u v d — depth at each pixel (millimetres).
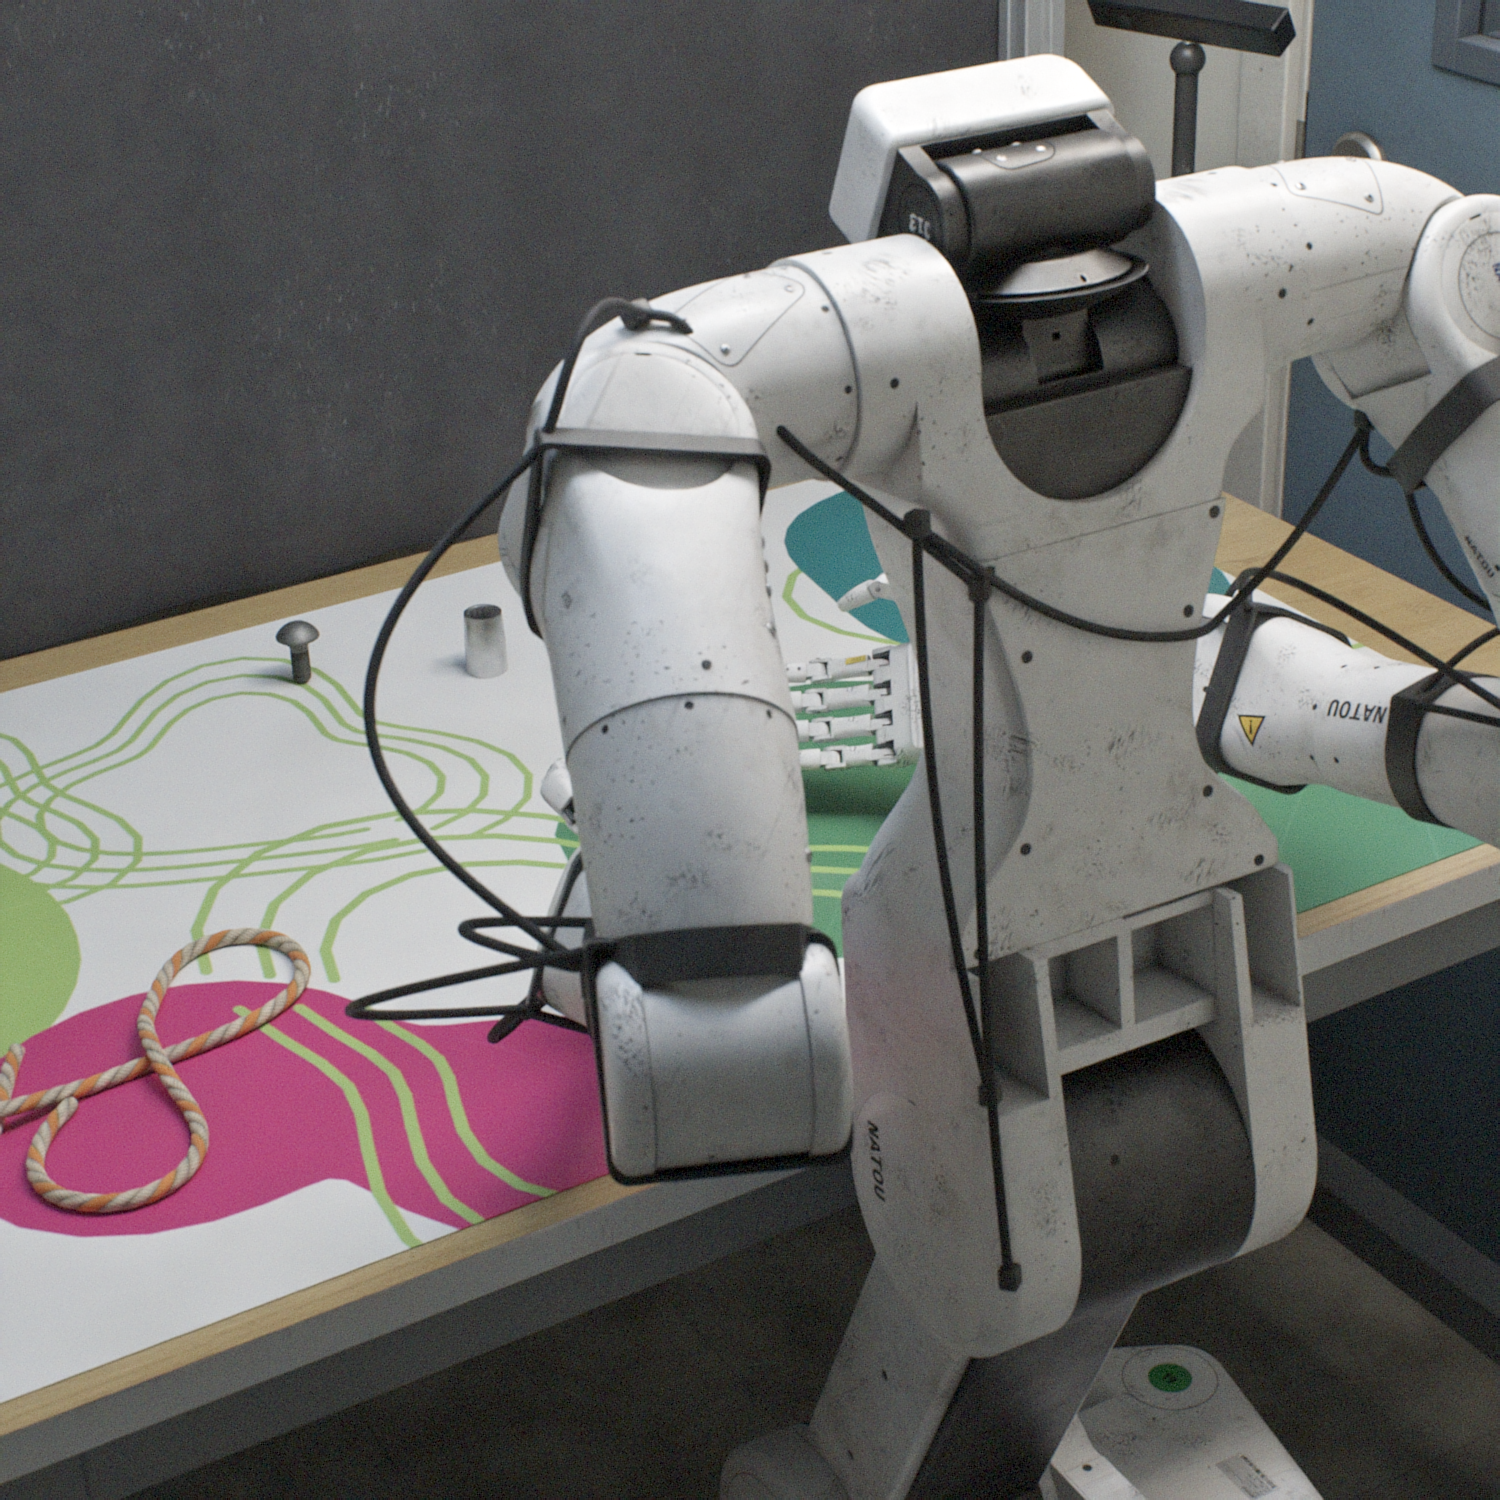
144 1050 1649
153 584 2176
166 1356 1409
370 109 2117
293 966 1725
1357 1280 2607
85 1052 1649
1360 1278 2610
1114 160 1306
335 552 2241
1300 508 2457
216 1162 1550
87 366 2077
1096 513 1322
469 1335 1507
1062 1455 1772
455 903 1785
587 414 1174
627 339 1214
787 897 1090
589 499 1149
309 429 2186
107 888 1814
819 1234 2691
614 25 2191
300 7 2049
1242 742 1643
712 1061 1063
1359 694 1574
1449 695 1527
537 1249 1495
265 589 2422
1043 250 1304
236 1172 1541
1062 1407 1665
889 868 1407
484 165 2169
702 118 2259
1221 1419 1894
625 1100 1058
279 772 1946
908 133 1294
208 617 2175
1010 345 1306
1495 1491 2360
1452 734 1500
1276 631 1647
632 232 2270
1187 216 1324
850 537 2269
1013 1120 1374
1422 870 1787
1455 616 2110
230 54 2039
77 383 2077
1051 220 1293
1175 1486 1839
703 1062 1063
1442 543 2306
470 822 1876
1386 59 2217
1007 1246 1380
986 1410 1604
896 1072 1439
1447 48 2150
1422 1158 2544
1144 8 2151
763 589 1155
